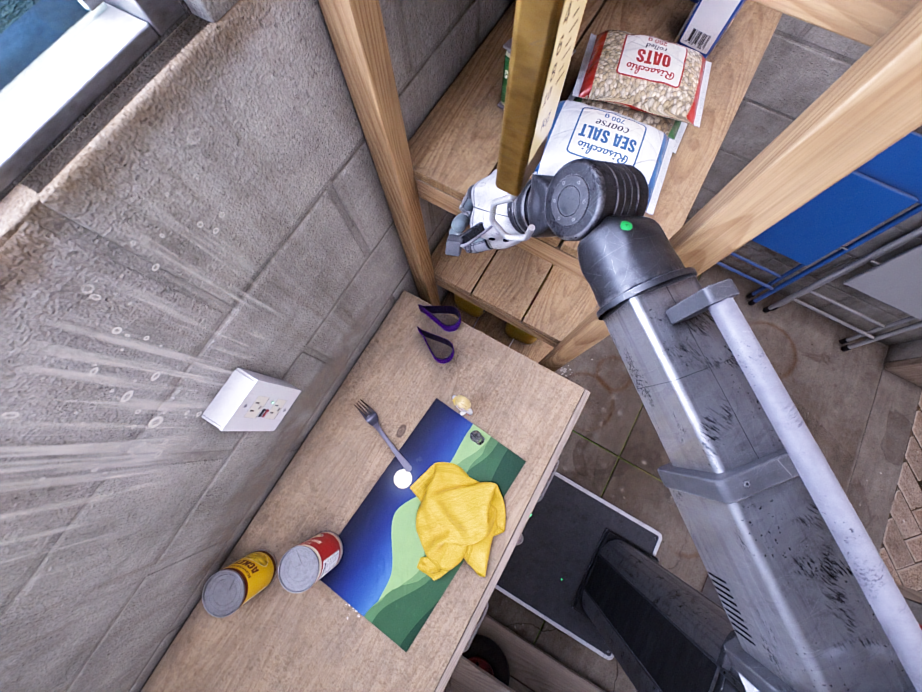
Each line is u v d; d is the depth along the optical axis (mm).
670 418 268
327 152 406
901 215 1177
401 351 806
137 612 524
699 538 271
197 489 509
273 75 304
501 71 569
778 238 1420
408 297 838
